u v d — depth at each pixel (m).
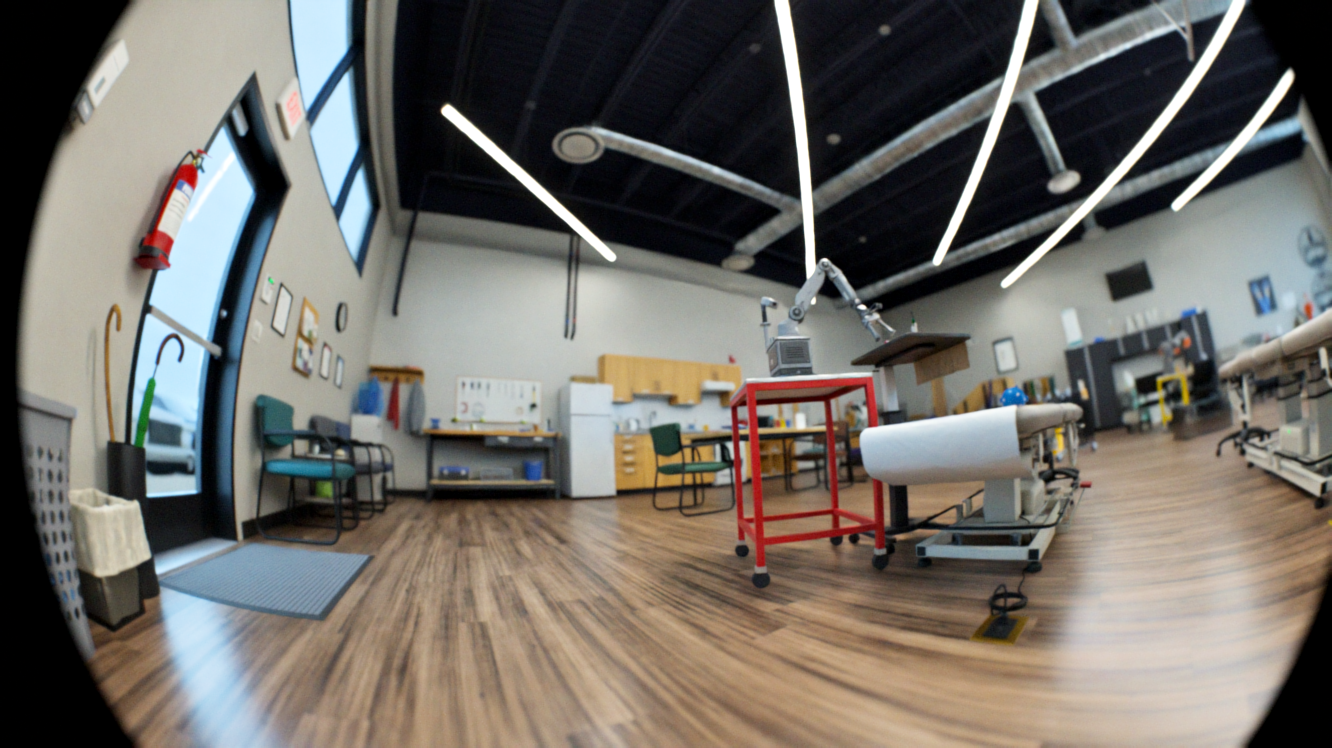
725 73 4.039
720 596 1.334
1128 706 0.206
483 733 0.478
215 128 0.612
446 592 1.230
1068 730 0.255
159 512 0.545
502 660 0.789
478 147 5.486
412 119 4.002
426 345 4.828
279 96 1.004
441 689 0.594
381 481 3.803
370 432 3.554
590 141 3.849
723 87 4.851
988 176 5.517
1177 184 3.421
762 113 5.385
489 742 0.455
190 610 0.361
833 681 0.675
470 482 4.294
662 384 6.346
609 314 6.449
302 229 1.843
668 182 7.081
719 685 0.721
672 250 7.404
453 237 5.268
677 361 6.573
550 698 0.646
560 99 4.855
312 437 1.931
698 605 1.254
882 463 1.197
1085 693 0.312
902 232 8.855
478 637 0.901
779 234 6.185
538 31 3.587
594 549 2.157
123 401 0.356
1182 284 3.756
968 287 8.579
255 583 0.740
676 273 7.340
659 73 4.585
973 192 6.946
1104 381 5.276
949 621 0.819
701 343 7.308
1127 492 1.324
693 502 4.355
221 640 0.356
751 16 3.621
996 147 5.429
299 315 2.045
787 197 5.467
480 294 5.375
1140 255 4.626
